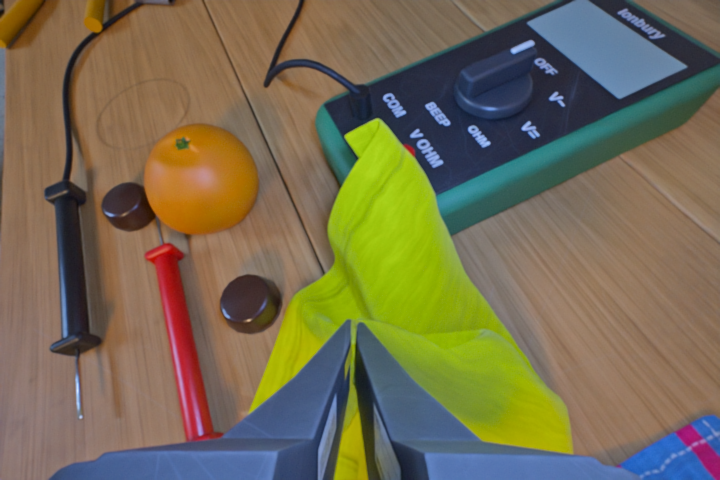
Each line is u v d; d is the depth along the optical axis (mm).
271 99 233
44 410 161
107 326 175
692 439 127
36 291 190
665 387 135
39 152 238
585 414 134
